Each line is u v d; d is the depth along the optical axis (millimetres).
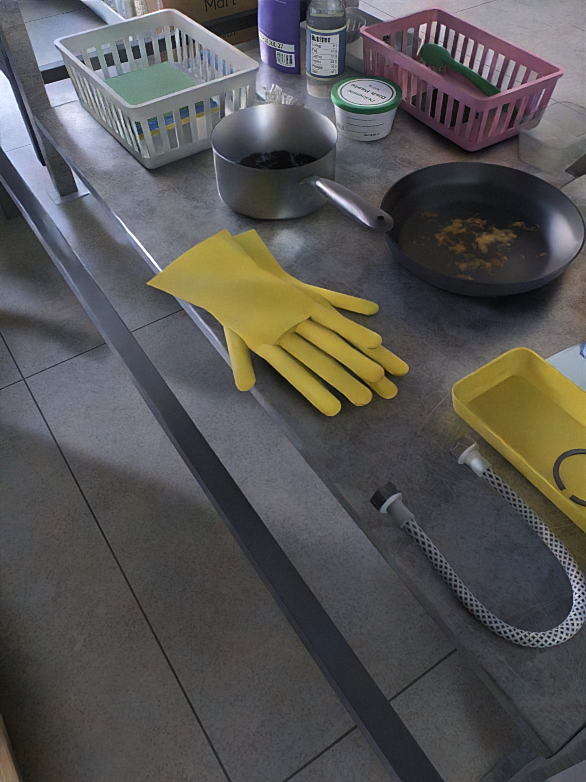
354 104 906
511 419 611
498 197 829
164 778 567
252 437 801
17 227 1085
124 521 728
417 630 646
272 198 786
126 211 840
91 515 734
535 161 904
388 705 447
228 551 703
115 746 583
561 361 658
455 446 571
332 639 476
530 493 564
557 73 891
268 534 531
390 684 614
